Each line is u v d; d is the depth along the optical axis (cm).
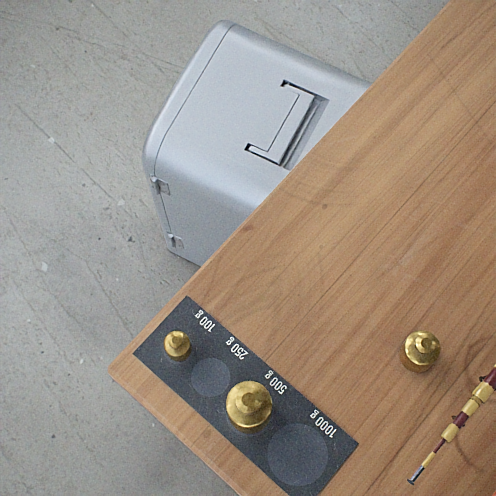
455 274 85.8
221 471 80.2
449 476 79.7
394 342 83.7
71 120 192.0
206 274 86.1
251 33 146.1
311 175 89.3
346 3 200.5
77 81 195.0
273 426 81.2
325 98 141.0
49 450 169.6
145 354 83.5
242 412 75.8
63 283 180.2
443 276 85.7
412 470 79.9
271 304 85.0
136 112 192.5
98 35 198.7
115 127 191.3
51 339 176.5
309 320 84.5
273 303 85.1
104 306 178.5
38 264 181.6
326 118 139.6
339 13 199.7
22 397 172.9
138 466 168.4
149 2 201.3
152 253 182.0
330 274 85.9
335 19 199.3
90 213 185.0
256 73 142.4
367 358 83.2
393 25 198.6
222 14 200.1
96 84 194.7
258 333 84.1
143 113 192.4
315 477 79.7
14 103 193.4
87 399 172.5
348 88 141.4
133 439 170.0
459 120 91.1
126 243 182.8
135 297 179.0
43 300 179.1
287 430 81.0
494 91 92.1
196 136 138.9
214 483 167.2
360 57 196.1
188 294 85.5
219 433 81.2
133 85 194.6
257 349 83.6
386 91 92.3
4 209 185.5
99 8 200.9
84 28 199.3
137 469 168.2
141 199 185.9
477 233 87.1
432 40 94.1
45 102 193.5
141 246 182.5
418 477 79.7
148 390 82.5
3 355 175.6
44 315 178.1
